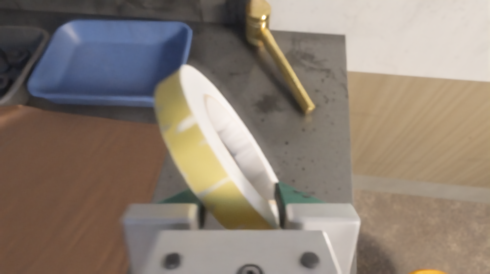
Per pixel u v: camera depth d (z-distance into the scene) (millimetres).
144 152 437
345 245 118
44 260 364
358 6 498
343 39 545
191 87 153
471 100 717
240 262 91
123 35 541
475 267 1132
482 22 494
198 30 567
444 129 834
